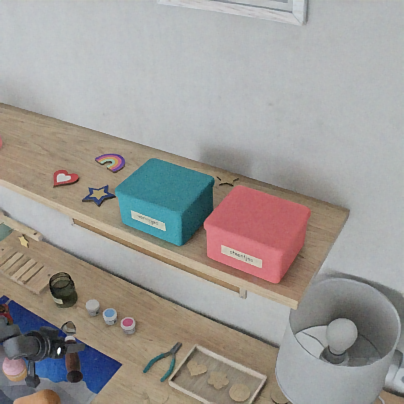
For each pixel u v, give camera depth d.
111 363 1.224
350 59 0.750
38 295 1.411
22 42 1.135
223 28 0.840
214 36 0.858
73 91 1.135
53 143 1.131
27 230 1.353
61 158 1.080
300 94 0.834
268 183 0.982
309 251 0.829
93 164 1.056
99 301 1.390
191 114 0.988
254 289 0.783
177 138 1.045
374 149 0.815
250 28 0.812
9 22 1.119
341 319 0.923
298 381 0.911
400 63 0.708
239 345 1.257
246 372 1.186
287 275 0.789
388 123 0.775
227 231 0.763
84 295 1.408
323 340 1.159
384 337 0.986
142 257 1.363
